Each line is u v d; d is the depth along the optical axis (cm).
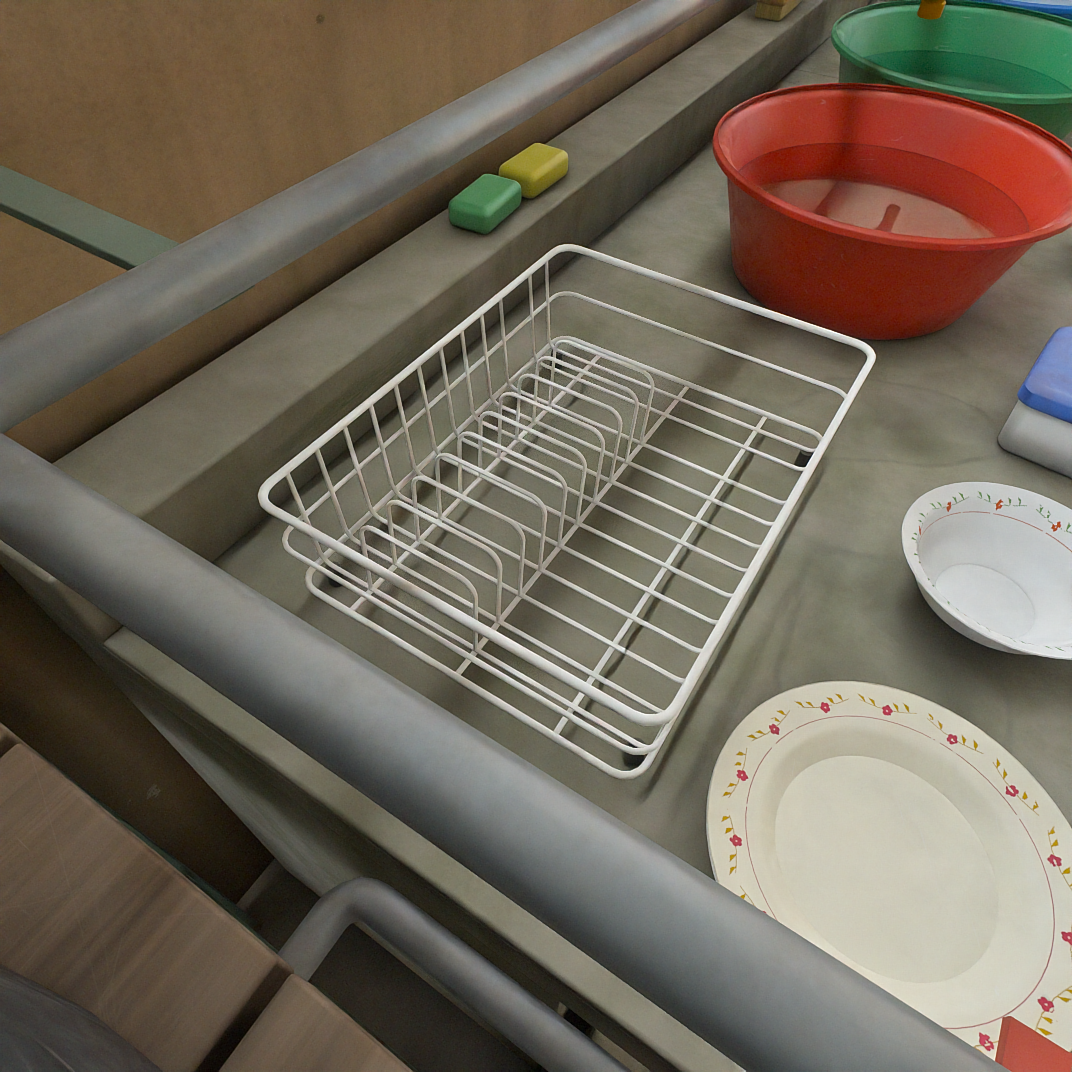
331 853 63.7
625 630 54.8
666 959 12.9
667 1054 38.8
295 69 60.9
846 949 42.6
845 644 56.8
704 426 72.9
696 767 50.2
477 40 78.0
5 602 59.4
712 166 110.7
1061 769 50.8
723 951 12.8
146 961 32.0
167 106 53.3
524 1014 39.9
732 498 66.6
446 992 100.5
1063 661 56.3
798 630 57.6
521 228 79.7
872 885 44.9
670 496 66.6
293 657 16.4
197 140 56.3
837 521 65.1
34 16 44.6
